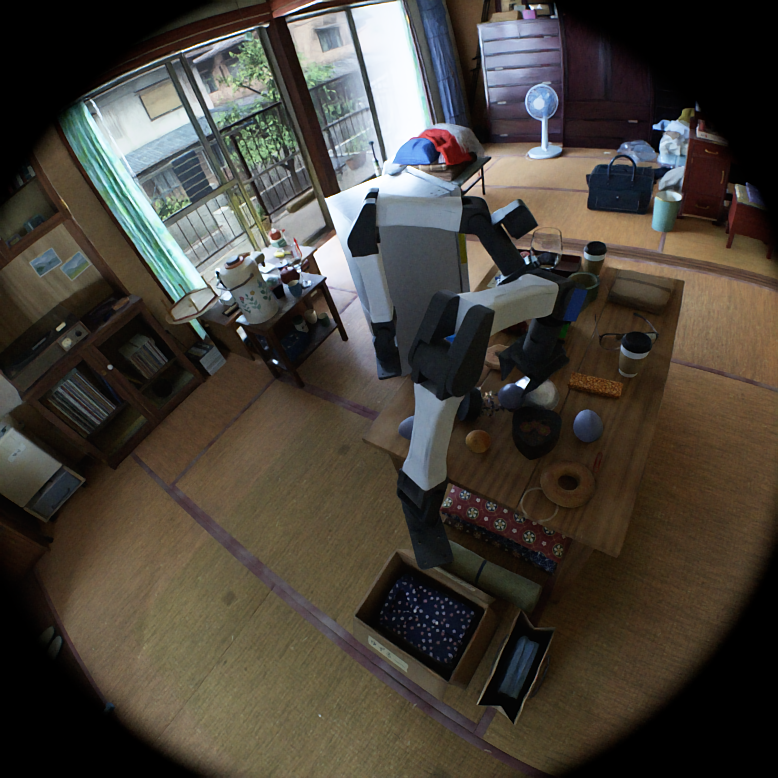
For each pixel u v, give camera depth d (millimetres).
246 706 1156
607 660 1013
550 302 573
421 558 696
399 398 990
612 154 3383
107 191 1945
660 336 911
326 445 1841
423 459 603
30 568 1735
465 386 511
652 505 1279
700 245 2165
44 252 1742
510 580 1175
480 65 4016
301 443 1889
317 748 1033
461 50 3990
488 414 852
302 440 1900
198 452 2024
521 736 941
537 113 3363
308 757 1018
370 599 1140
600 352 927
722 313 1765
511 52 3407
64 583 1644
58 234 1771
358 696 1118
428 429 567
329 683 1162
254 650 1283
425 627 1068
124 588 1564
